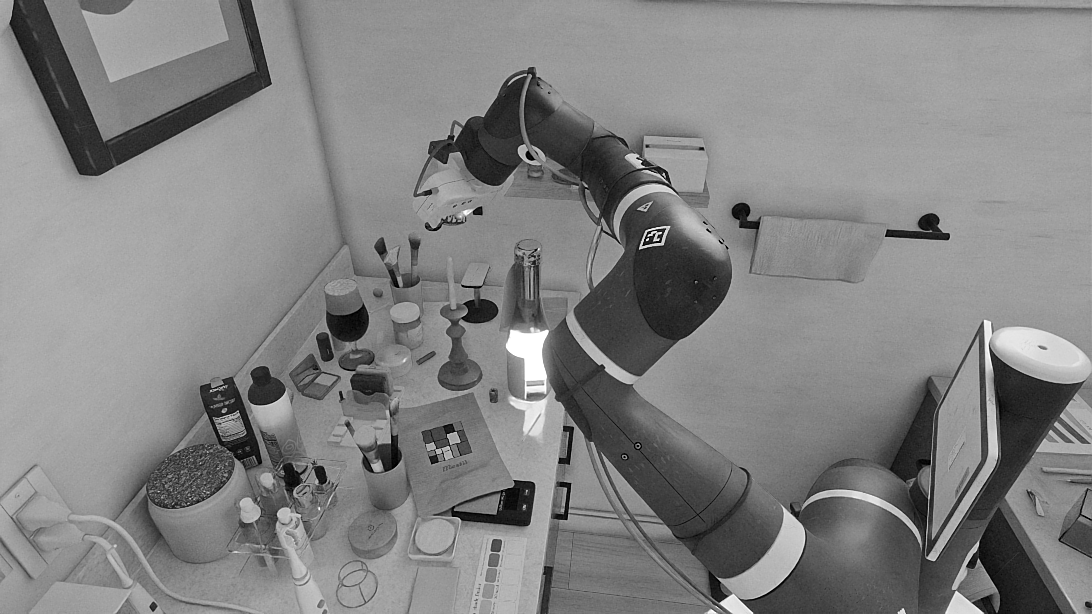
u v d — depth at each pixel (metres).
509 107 0.873
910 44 1.071
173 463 0.852
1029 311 1.334
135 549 0.766
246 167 1.049
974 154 1.162
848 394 1.523
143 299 0.839
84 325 0.748
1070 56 1.053
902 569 0.661
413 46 1.174
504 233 1.383
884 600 0.624
